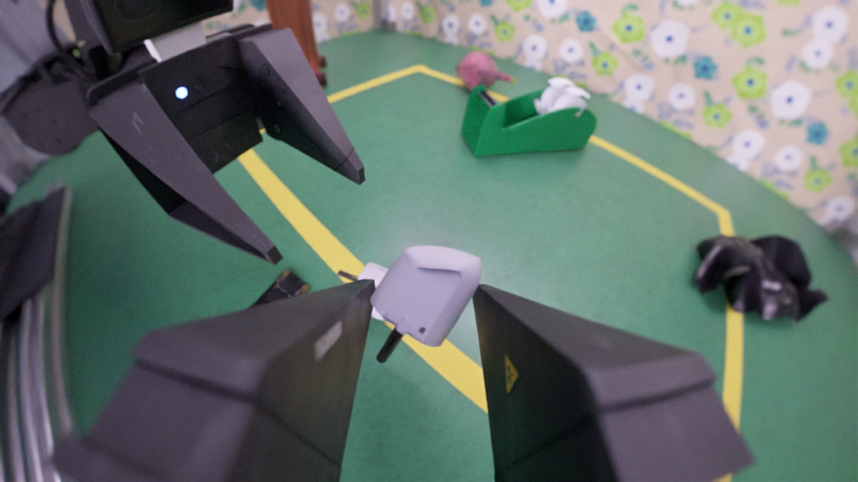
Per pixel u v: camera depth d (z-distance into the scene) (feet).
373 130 1.194
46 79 0.282
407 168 1.015
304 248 0.745
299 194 0.894
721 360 0.517
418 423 0.467
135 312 0.541
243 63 0.420
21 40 0.215
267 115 0.493
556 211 0.900
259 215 0.819
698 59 1.195
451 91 1.543
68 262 0.594
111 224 0.732
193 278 0.640
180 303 0.584
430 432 0.456
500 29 2.008
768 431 0.355
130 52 0.407
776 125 1.010
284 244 0.749
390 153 1.076
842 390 0.343
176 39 0.306
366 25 2.649
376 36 2.491
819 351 0.461
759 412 0.396
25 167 0.850
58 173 0.920
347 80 1.612
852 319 0.506
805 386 0.401
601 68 1.669
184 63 0.328
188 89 0.355
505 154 1.117
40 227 0.546
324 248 0.750
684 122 1.449
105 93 0.263
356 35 2.523
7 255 0.415
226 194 0.308
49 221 0.569
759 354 0.507
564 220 0.872
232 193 0.881
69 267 0.583
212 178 0.300
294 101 0.412
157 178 0.324
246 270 0.679
